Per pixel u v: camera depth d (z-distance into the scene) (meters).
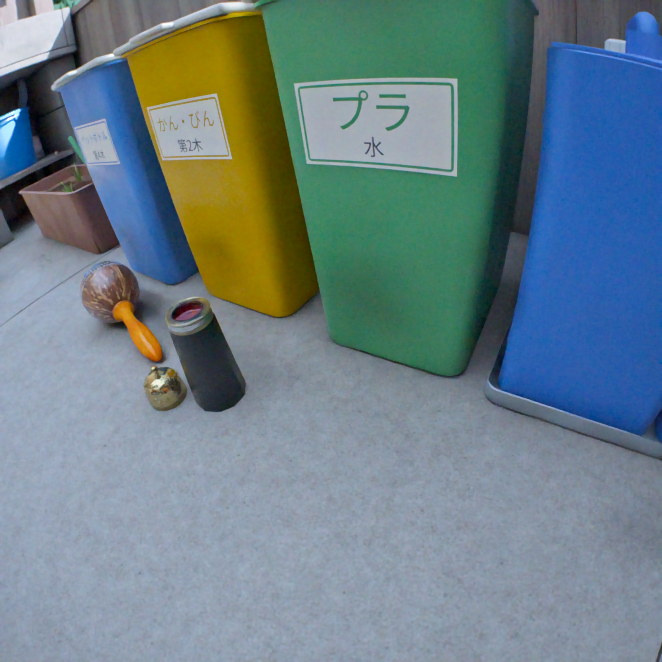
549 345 0.323
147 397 0.425
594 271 0.262
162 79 0.377
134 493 0.347
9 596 0.244
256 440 0.391
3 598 0.240
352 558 0.286
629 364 0.283
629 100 0.179
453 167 0.276
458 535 0.289
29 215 1.342
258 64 0.344
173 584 0.274
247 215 0.447
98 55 1.004
